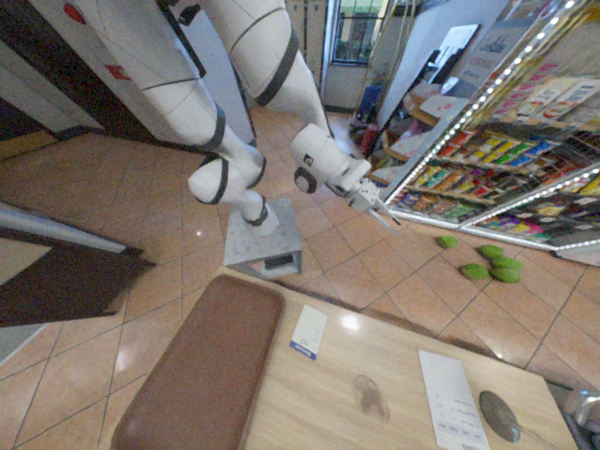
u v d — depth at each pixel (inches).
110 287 39.40
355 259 53.02
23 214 40.20
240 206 17.04
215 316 13.50
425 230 61.67
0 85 81.49
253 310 13.85
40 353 36.12
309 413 10.22
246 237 25.10
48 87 85.29
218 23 6.34
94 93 78.94
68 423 29.82
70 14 48.99
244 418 9.72
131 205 67.11
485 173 46.25
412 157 41.24
